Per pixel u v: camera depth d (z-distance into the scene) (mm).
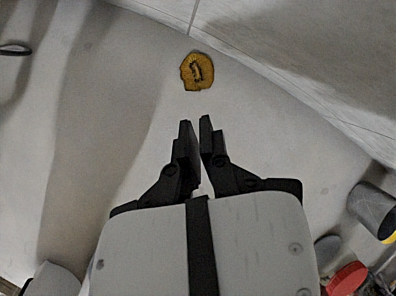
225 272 71
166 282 73
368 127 177
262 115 271
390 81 79
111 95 248
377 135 178
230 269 72
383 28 52
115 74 241
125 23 224
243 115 269
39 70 228
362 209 285
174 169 130
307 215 327
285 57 149
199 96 258
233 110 266
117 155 271
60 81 236
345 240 362
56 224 295
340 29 72
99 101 249
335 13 64
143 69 243
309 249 71
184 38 236
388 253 414
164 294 70
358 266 256
